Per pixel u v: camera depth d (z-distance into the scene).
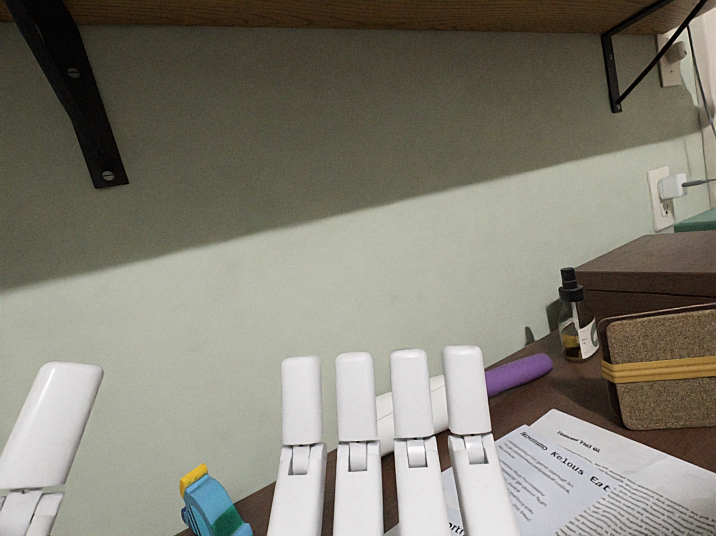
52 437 0.085
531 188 0.498
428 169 0.420
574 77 0.538
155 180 0.297
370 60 0.385
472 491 0.105
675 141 0.671
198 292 0.312
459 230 0.442
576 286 0.382
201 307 0.313
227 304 0.323
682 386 0.255
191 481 0.260
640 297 0.379
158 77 0.297
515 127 0.483
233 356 0.326
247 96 0.329
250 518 0.277
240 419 0.329
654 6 0.496
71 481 0.274
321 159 0.361
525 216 0.493
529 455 0.269
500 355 0.474
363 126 0.382
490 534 0.097
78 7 0.255
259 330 0.336
